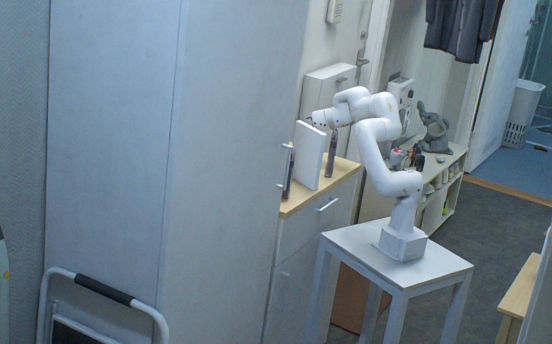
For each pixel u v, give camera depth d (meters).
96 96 1.888
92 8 1.823
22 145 1.952
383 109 2.626
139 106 1.831
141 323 2.017
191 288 2.077
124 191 1.925
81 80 1.899
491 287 4.100
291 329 2.853
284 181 2.330
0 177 1.918
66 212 2.046
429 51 4.655
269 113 2.176
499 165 5.886
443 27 4.091
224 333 2.338
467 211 4.995
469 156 5.577
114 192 1.942
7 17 1.792
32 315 2.177
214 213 2.067
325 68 3.568
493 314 3.847
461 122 5.365
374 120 2.597
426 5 4.102
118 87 1.847
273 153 2.272
